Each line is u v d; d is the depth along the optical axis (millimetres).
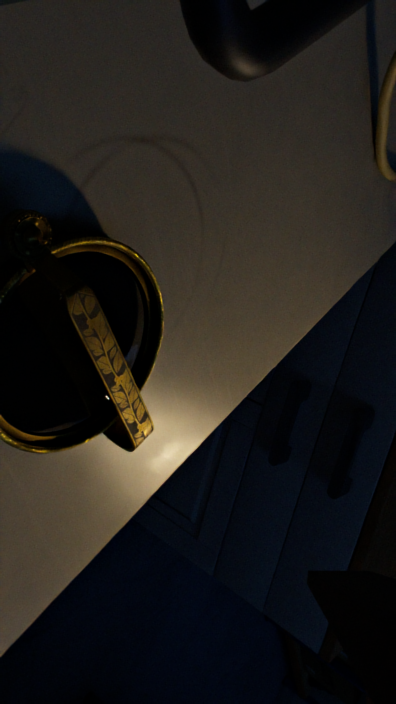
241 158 229
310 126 257
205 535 1238
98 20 164
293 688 3580
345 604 60
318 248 300
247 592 1180
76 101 167
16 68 151
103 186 183
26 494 204
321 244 301
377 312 1010
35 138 161
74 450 214
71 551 233
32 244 151
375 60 279
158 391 240
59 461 210
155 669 2301
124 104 179
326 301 327
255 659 3125
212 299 246
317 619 1091
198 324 245
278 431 1086
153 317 207
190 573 2256
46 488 210
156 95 187
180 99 195
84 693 1973
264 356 296
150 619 2141
